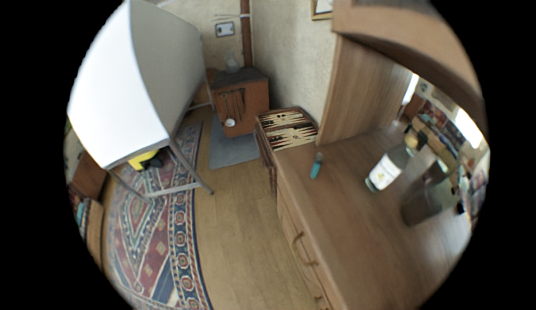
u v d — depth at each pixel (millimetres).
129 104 312
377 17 77
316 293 322
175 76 633
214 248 743
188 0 790
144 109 377
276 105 1718
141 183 1052
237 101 1152
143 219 753
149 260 479
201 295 423
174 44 540
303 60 792
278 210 762
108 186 854
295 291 530
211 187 1135
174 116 624
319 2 363
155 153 1123
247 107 1237
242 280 586
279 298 491
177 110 671
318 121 873
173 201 976
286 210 488
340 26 147
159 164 1213
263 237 842
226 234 839
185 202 989
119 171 1119
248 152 1454
